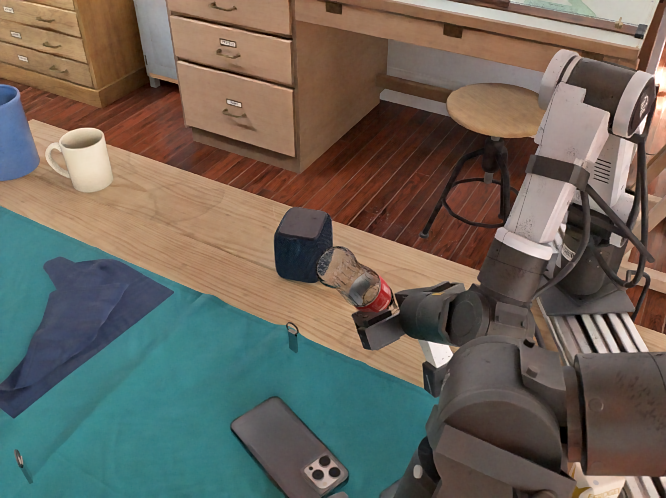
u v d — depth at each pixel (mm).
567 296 916
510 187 2219
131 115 2998
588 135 589
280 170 2625
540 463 283
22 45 3098
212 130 2670
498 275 624
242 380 840
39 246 1062
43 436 778
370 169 2631
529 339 323
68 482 731
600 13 1801
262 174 2603
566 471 300
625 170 762
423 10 1901
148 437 779
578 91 595
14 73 3253
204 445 771
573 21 1778
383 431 786
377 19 2019
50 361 864
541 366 307
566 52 620
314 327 923
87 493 720
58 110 3044
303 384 842
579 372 301
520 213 625
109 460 754
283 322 930
